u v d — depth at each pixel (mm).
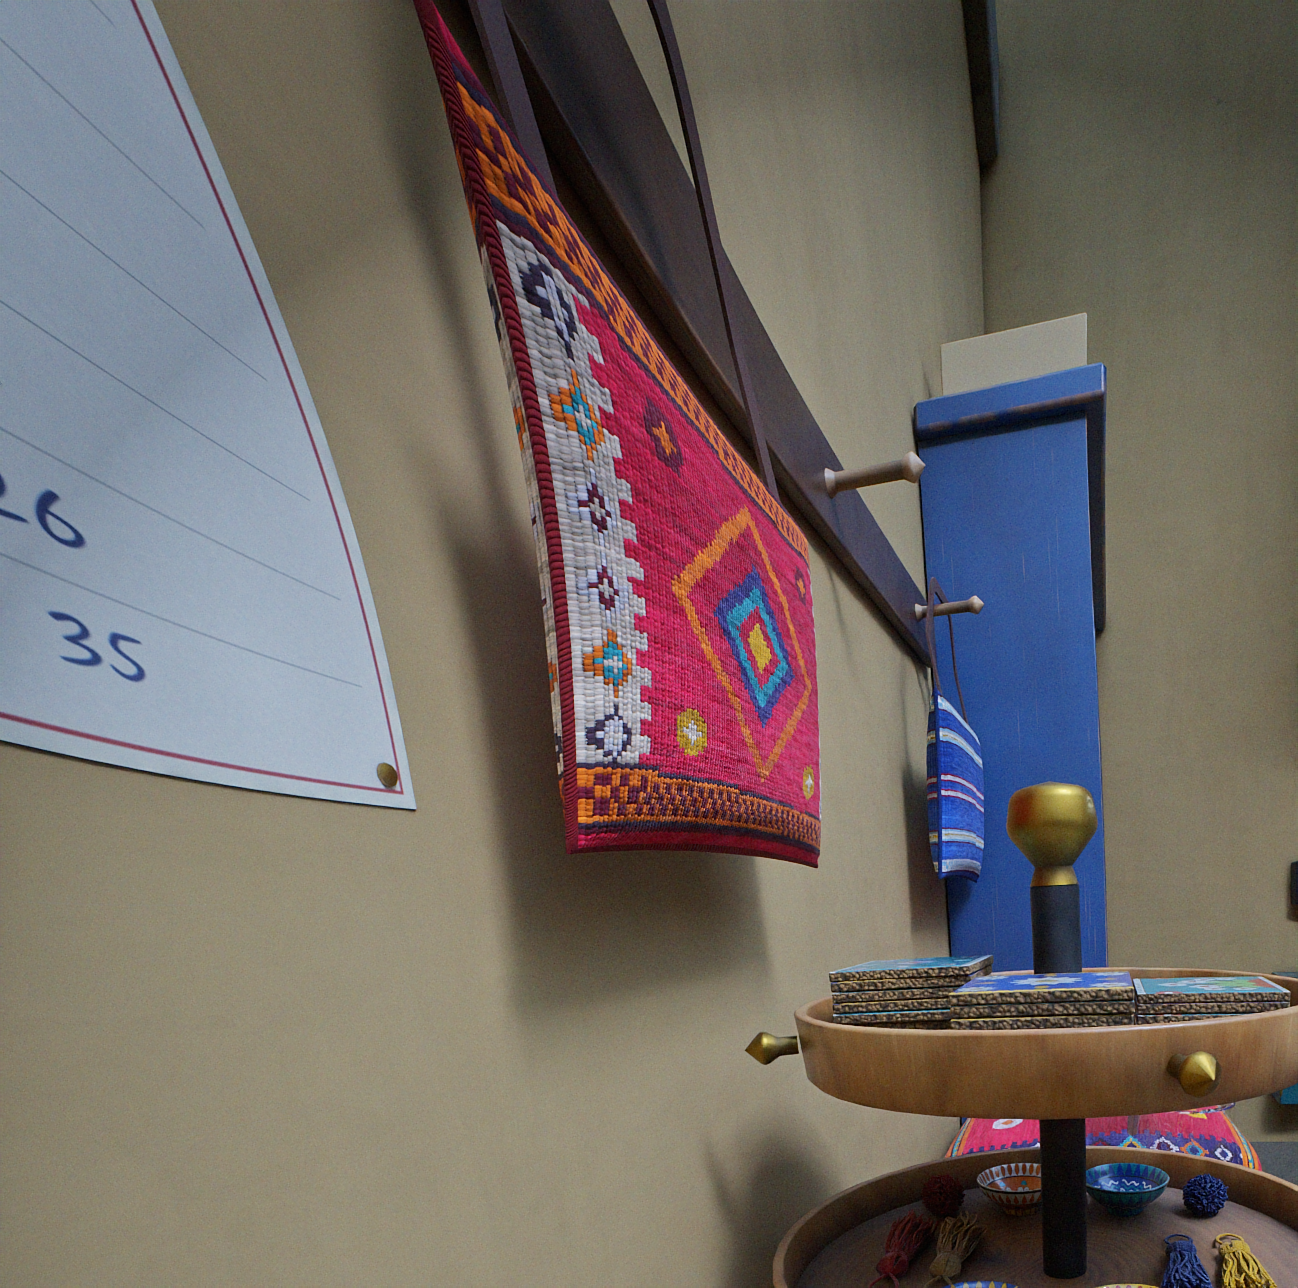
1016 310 1877
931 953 1257
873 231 926
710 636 366
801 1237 623
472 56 343
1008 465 1128
